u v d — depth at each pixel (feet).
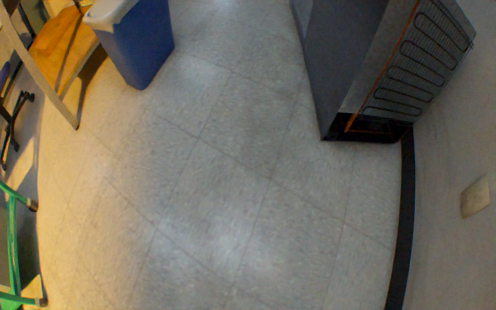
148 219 1.970
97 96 2.599
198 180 2.131
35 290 1.394
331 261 1.842
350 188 2.110
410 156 2.009
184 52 2.828
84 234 1.850
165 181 2.120
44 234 1.757
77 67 2.020
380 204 2.036
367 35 1.139
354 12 1.255
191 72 2.669
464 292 0.545
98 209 1.974
